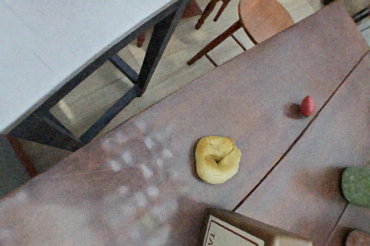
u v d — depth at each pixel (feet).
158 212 0.556
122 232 0.511
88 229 0.484
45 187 0.470
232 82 0.745
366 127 1.045
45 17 0.795
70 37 0.817
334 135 0.914
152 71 2.293
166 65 3.427
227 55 3.954
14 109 0.687
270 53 0.861
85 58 0.822
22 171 1.788
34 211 0.450
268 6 2.468
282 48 0.902
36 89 0.729
